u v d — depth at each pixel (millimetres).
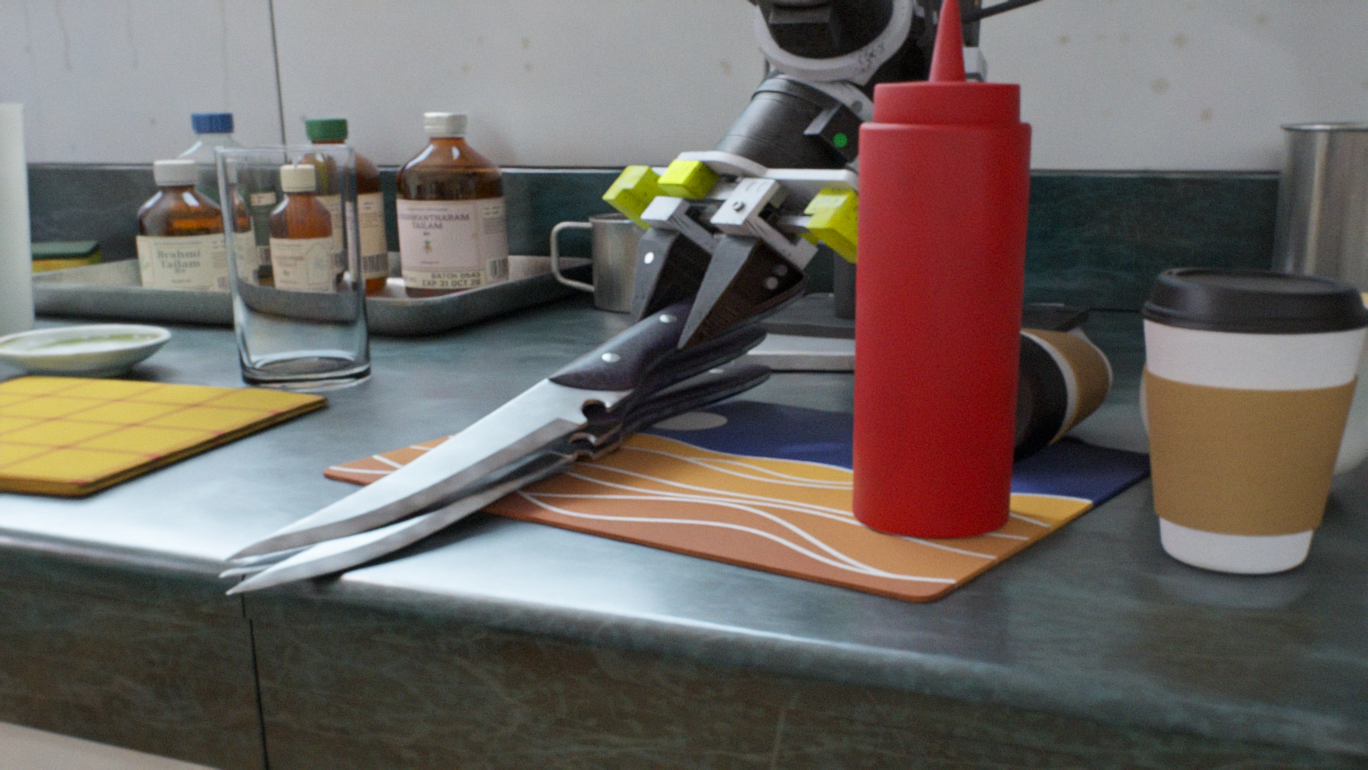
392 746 479
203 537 515
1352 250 823
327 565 474
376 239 1124
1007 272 471
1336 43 918
